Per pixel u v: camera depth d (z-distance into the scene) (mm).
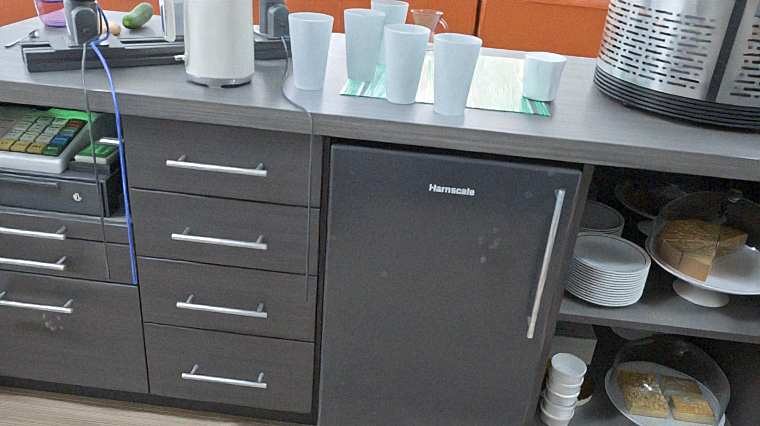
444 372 1485
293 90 1357
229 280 1447
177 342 1537
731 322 1461
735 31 1243
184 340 1533
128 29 1757
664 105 1365
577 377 1524
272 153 1305
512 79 1583
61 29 1694
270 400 1590
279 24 1563
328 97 1332
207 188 1352
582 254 1505
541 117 1323
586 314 1444
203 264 1436
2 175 1407
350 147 1270
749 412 1582
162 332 1528
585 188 1297
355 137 1251
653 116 1395
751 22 1231
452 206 1302
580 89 1557
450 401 1520
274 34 1567
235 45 1305
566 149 1223
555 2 2477
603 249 1536
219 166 1283
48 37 1409
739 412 1628
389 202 1311
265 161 1314
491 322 1414
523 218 1300
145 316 1512
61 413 1676
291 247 1396
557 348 1820
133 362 1577
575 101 1455
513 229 1312
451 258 1354
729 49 1259
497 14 2515
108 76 1283
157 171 1346
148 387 1609
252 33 1342
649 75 1360
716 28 1255
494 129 1229
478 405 1518
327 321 1452
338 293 1417
